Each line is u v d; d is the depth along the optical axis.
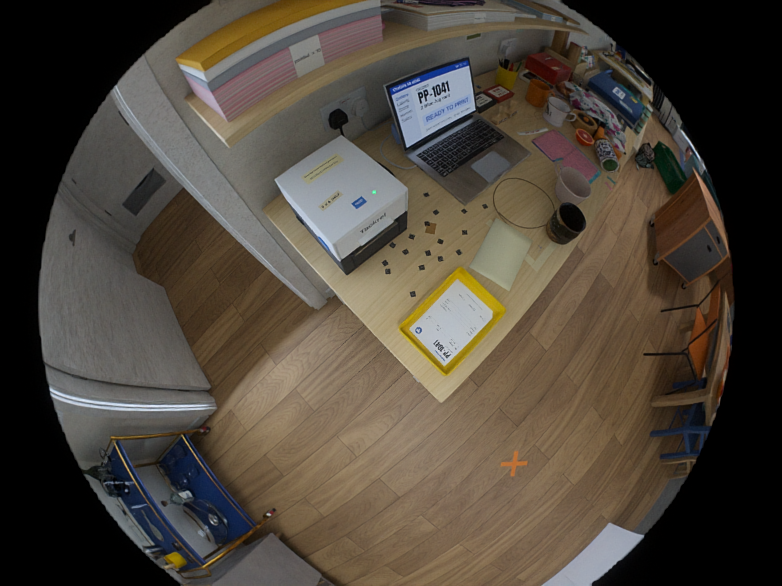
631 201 1.697
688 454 0.743
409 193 0.714
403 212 0.596
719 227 0.658
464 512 1.262
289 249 1.009
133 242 1.787
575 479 1.245
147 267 1.745
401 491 1.319
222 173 0.558
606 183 0.713
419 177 0.726
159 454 1.235
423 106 0.650
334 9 0.215
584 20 0.625
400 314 0.638
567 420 1.353
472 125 0.758
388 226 0.607
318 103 0.595
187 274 1.697
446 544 1.208
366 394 1.463
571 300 1.527
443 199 0.706
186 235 1.781
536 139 0.753
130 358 0.917
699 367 0.901
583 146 0.755
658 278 1.521
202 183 0.518
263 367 1.519
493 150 0.730
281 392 1.481
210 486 1.126
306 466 1.372
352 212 0.520
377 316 0.639
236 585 0.556
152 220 1.841
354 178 0.540
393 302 0.645
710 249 0.871
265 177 0.675
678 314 1.434
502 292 0.639
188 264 1.716
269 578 0.757
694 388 1.241
